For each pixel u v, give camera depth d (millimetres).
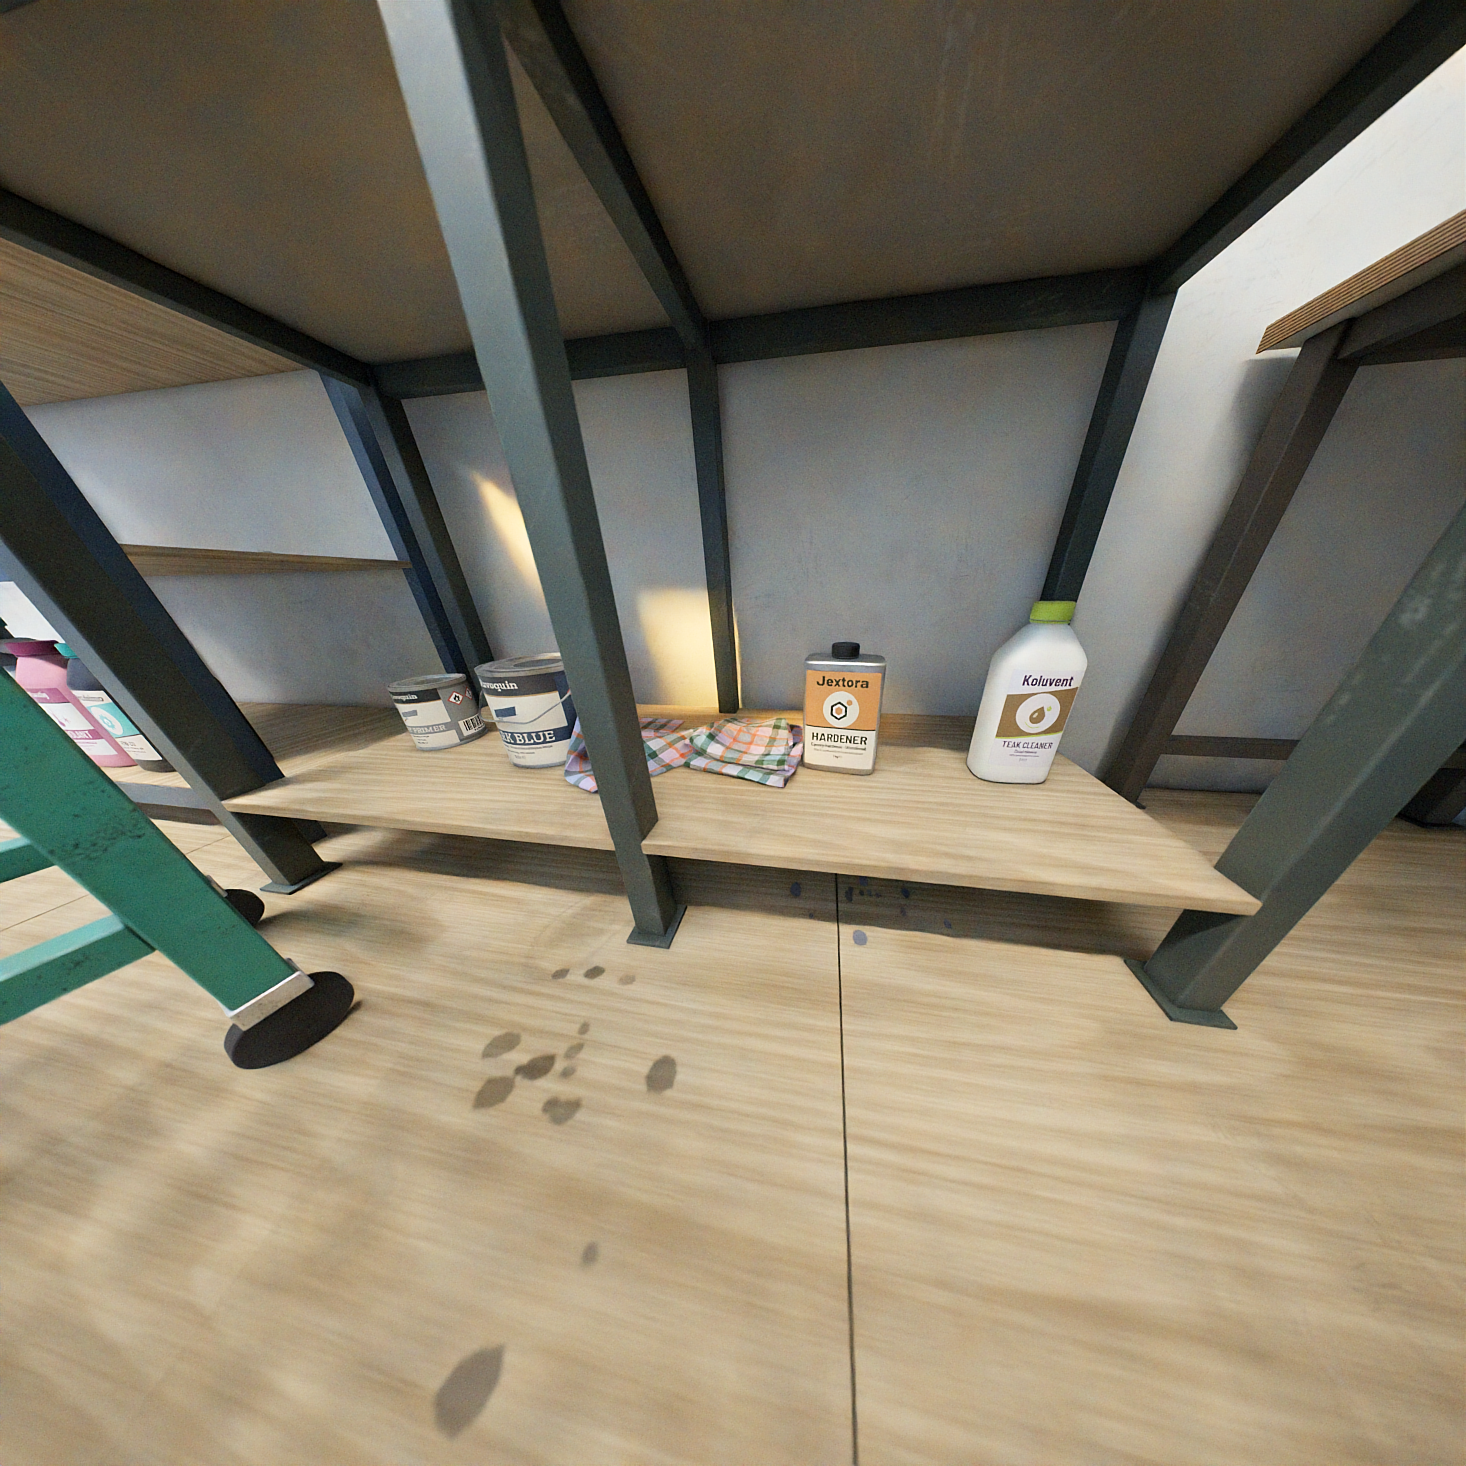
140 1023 351
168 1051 329
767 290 438
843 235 371
